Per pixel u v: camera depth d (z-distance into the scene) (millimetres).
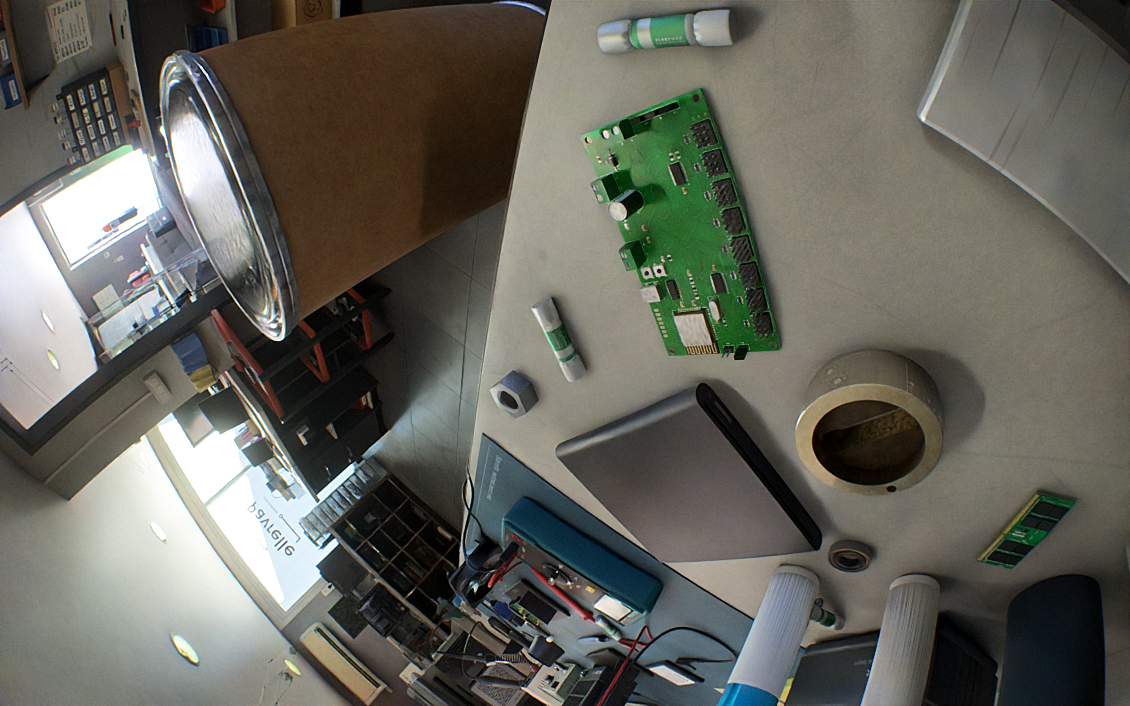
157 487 3281
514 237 256
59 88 708
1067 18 53
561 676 901
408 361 2618
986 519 163
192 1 979
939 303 139
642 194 192
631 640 557
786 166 152
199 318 1819
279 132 509
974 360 139
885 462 173
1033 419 128
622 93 173
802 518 234
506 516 427
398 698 3410
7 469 862
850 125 129
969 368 142
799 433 184
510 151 927
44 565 793
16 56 454
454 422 2712
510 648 1056
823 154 141
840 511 224
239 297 818
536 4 1010
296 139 531
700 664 487
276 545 4110
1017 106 80
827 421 183
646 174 185
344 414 3181
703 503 264
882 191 134
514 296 284
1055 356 112
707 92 153
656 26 138
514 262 267
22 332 1650
